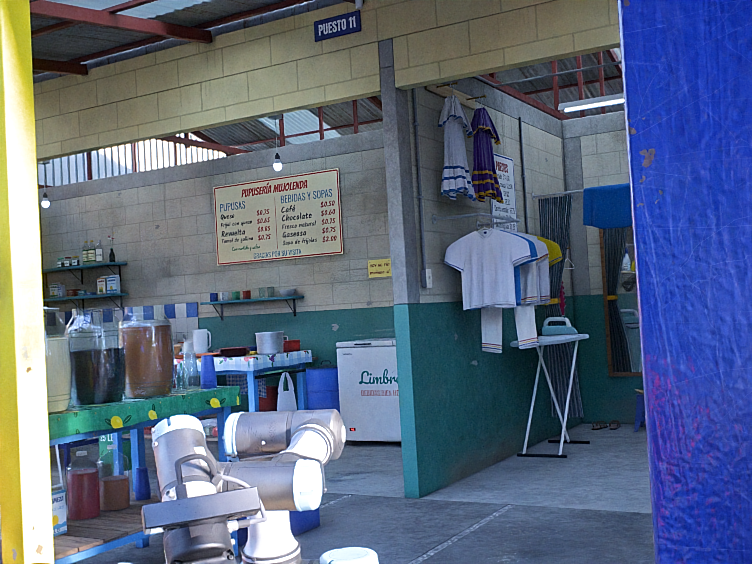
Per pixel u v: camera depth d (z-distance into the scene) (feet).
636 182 1.168
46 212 33.640
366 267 26.600
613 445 22.103
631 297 25.515
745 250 1.101
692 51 1.133
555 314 23.641
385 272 26.254
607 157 25.947
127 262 31.525
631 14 1.172
